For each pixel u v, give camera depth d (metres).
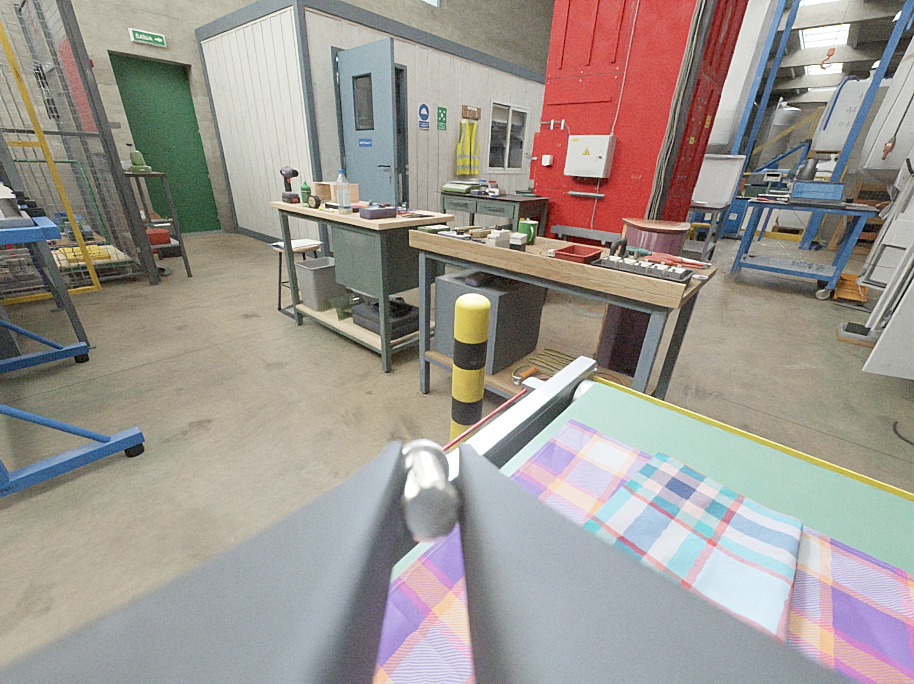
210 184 5.644
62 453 1.408
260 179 4.866
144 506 1.333
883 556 0.364
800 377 2.368
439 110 4.984
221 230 5.962
